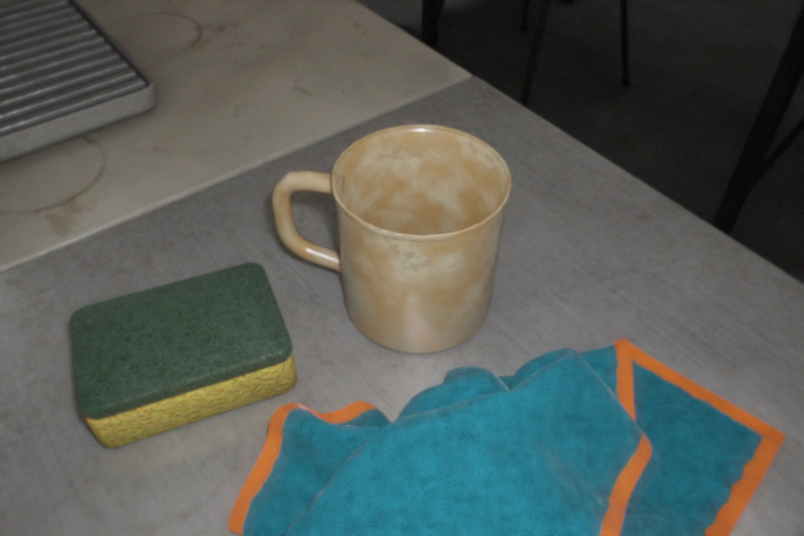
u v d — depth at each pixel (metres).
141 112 0.514
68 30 0.566
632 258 0.416
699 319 0.384
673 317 0.385
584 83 2.266
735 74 2.310
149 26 0.613
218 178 0.468
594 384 0.304
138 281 0.401
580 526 0.267
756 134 1.522
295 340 0.372
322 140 0.498
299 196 0.454
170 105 0.527
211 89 0.543
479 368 0.326
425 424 0.287
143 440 0.330
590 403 0.302
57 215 0.440
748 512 0.307
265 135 0.501
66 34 0.558
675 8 2.639
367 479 0.281
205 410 0.332
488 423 0.285
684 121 2.119
